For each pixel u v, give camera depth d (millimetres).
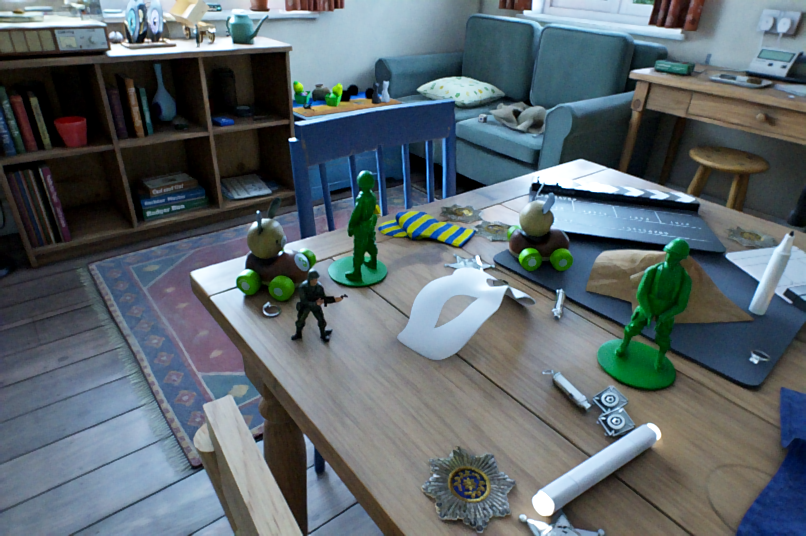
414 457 457
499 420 498
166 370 1610
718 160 2177
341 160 2814
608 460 440
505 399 523
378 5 3016
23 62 1789
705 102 2085
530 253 721
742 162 2169
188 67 2264
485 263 760
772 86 2066
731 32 2411
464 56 3286
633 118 2330
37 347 1688
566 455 466
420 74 3182
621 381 550
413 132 1068
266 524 261
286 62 2382
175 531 1172
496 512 412
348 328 613
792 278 733
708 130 2608
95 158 2410
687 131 2687
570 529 400
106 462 1322
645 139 2695
